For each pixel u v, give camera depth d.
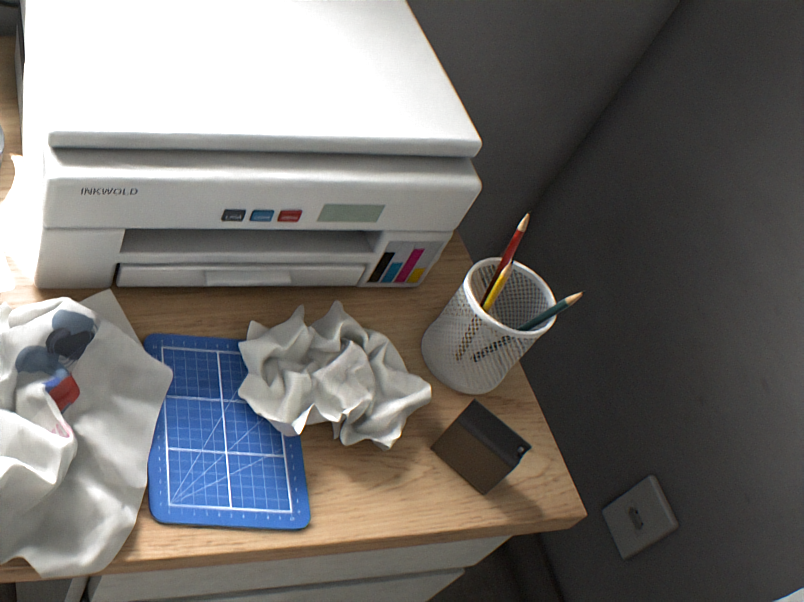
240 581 0.818
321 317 0.834
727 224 1.042
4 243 0.863
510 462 0.690
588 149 1.287
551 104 1.233
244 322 0.825
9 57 1.029
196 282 0.824
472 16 1.096
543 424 0.778
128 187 0.723
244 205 0.748
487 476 0.715
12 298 0.825
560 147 1.309
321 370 0.769
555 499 0.733
